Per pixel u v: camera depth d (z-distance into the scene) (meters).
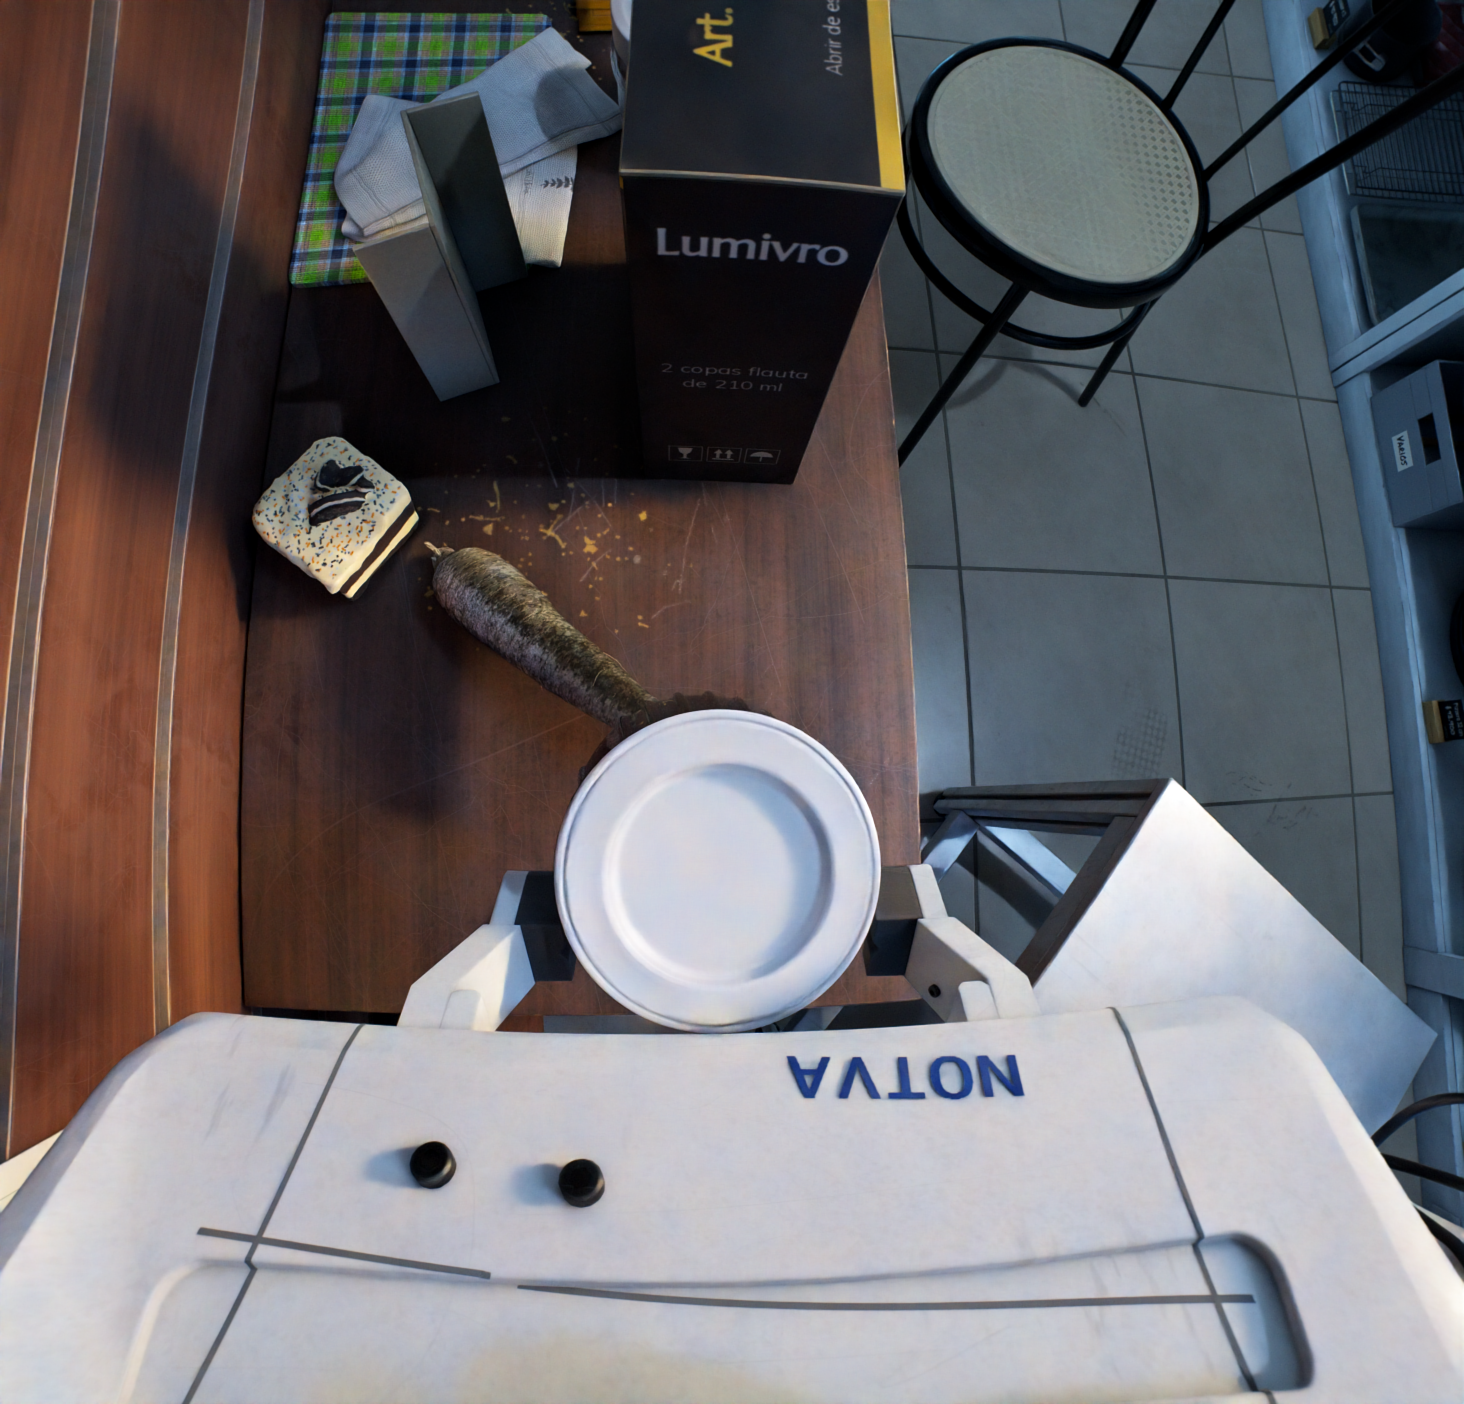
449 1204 0.089
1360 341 1.227
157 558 0.348
